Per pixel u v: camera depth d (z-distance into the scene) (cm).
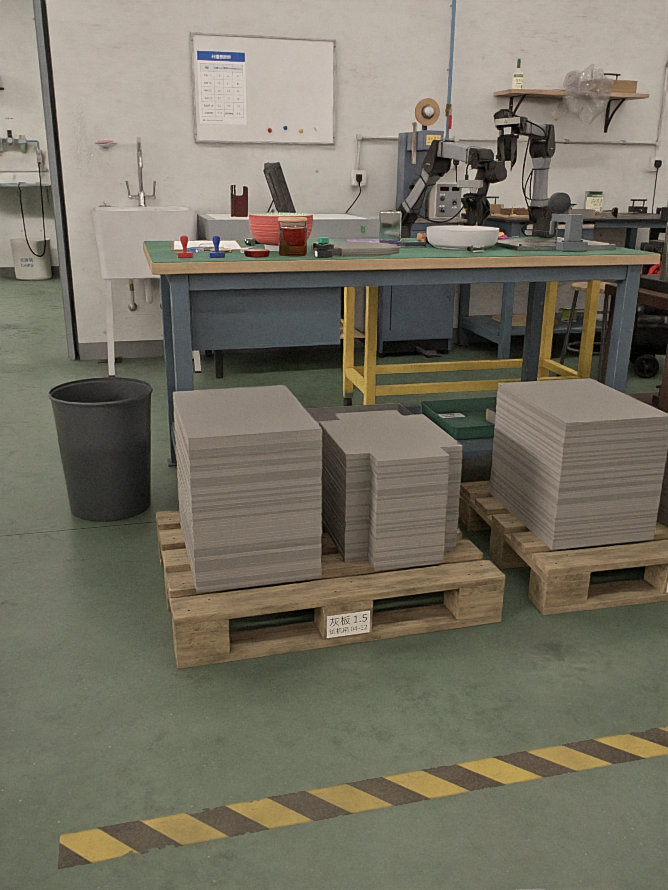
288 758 153.7
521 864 130.7
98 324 466.8
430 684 176.3
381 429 212.1
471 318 508.5
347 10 446.1
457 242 260.8
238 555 186.9
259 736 159.6
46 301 673.6
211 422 185.7
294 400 204.1
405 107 470.7
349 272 237.2
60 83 422.8
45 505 267.6
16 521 255.3
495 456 240.8
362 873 128.8
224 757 153.8
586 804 143.3
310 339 246.5
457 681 177.5
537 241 278.2
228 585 188.6
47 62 426.8
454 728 162.5
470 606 197.0
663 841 135.5
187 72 436.1
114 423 244.3
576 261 251.6
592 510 209.2
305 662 183.8
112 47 423.5
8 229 806.5
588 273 256.7
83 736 159.1
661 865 130.8
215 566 186.2
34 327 564.0
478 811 141.5
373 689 174.4
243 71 441.5
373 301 322.5
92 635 193.5
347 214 466.1
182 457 195.5
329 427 213.3
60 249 448.8
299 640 188.7
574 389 229.6
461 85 474.7
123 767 151.0
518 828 137.9
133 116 436.5
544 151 332.6
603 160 511.7
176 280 225.1
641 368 439.8
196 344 238.3
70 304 465.0
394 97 467.3
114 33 421.6
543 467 211.9
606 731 162.1
